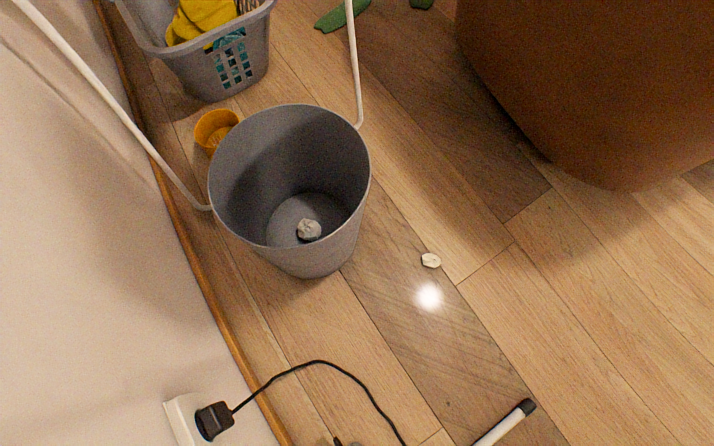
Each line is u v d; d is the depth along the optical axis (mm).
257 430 505
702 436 593
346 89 932
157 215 647
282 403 616
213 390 450
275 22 1055
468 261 738
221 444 351
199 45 677
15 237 254
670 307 692
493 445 586
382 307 696
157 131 873
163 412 312
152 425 286
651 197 809
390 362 652
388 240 756
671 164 556
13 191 279
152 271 485
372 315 689
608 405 612
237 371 590
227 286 708
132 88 931
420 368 647
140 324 369
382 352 660
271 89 932
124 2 748
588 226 774
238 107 905
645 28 391
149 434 275
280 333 672
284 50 997
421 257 741
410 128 879
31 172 315
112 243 407
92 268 334
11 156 300
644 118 479
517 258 740
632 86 452
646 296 703
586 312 689
